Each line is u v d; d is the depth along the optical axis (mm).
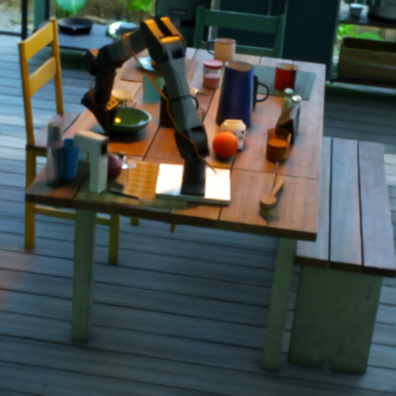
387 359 3407
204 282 3783
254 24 4272
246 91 3178
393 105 5934
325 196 3504
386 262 3083
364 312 3216
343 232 3251
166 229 4165
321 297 3214
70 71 5989
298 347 3303
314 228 2600
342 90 6115
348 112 5749
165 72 2701
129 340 3374
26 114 3657
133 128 3032
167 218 2618
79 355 3267
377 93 6130
